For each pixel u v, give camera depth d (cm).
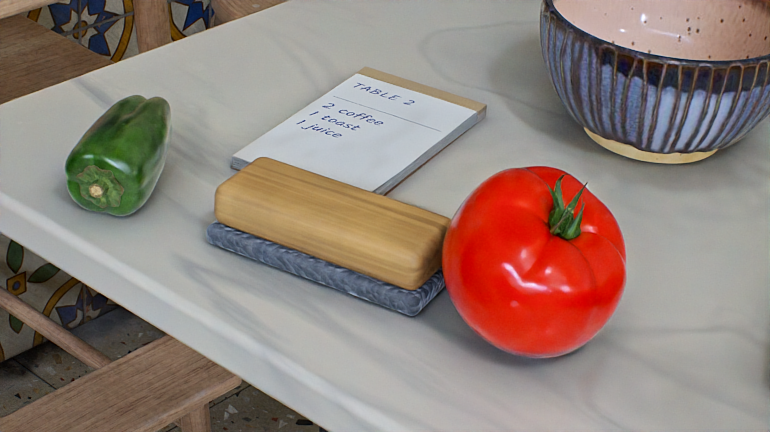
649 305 75.7
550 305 67.0
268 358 70.0
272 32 99.7
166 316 73.8
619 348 72.3
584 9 93.3
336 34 100.2
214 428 183.5
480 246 67.8
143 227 78.2
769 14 90.8
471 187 84.3
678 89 82.3
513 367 70.4
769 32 90.9
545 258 67.1
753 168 88.7
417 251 72.0
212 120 88.7
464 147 88.2
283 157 83.9
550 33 86.3
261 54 96.7
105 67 93.5
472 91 94.5
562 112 93.0
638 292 76.6
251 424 184.6
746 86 83.0
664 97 82.9
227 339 71.4
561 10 91.5
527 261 67.1
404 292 72.9
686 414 68.4
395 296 72.8
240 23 100.5
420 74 96.0
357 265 73.3
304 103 91.4
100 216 78.8
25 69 133.3
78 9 178.2
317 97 92.2
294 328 71.7
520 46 100.8
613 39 94.6
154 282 74.2
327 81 94.2
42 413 132.9
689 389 70.0
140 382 137.6
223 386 138.8
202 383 138.2
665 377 70.7
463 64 97.7
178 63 94.7
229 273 75.2
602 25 94.2
